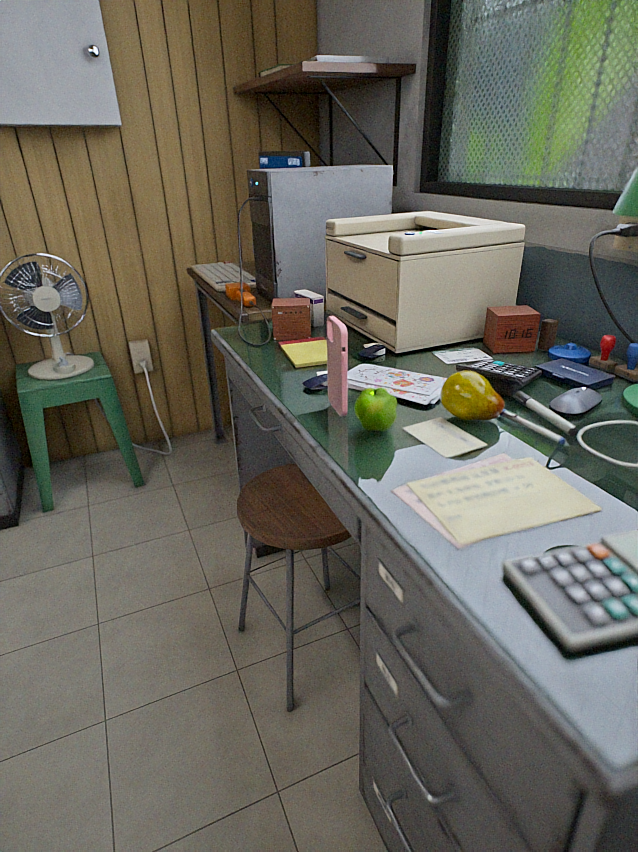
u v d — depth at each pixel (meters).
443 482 0.702
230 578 1.613
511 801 0.543
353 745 1.160
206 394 2.404
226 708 1.243
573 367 1.013
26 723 1.231
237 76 1.959
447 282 1.113
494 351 1.134
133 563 1.685
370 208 1.494
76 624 1.477
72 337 2.092
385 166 1.463
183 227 2.087
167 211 2.043
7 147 1.787
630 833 0.471
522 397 0.902
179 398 2.362
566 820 0.469
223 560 1.684
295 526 1.099
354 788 1.085
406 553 0.598
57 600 1.558
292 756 1.143
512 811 0.545
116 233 2.006
